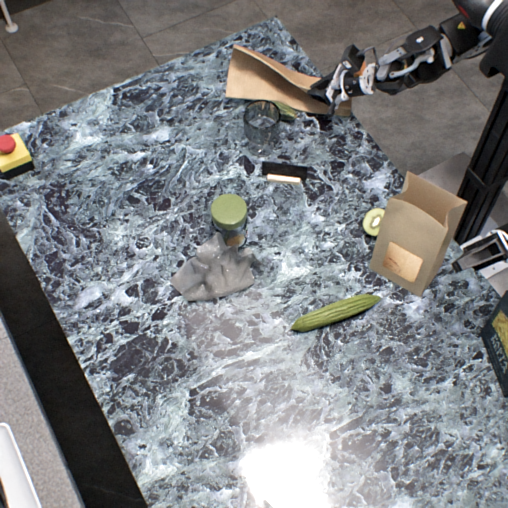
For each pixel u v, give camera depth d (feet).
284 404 5.060
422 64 5.455
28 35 9.830
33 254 5.598
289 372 5.161
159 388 5.120
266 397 5.083
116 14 9.987
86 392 7.666
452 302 5.386
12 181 5.890
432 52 5.452
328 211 5.739
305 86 5.904
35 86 9.458
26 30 9.867
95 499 7.199
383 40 9.738
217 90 6.280
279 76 6.221
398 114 9.208
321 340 5.264
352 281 5.469
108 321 5.347
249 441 4.952
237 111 6.180
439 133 9.072
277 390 5.104
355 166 5.922
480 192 5.665
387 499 4.784
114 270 5.530
